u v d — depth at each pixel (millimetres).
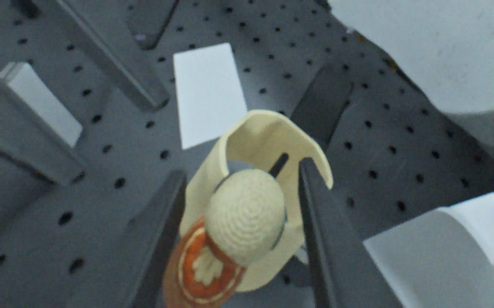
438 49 464
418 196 381
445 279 164
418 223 187
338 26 604
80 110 378
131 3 538
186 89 429
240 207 65
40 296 255
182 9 552
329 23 606
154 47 470
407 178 396
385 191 378
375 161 405
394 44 552
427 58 488
